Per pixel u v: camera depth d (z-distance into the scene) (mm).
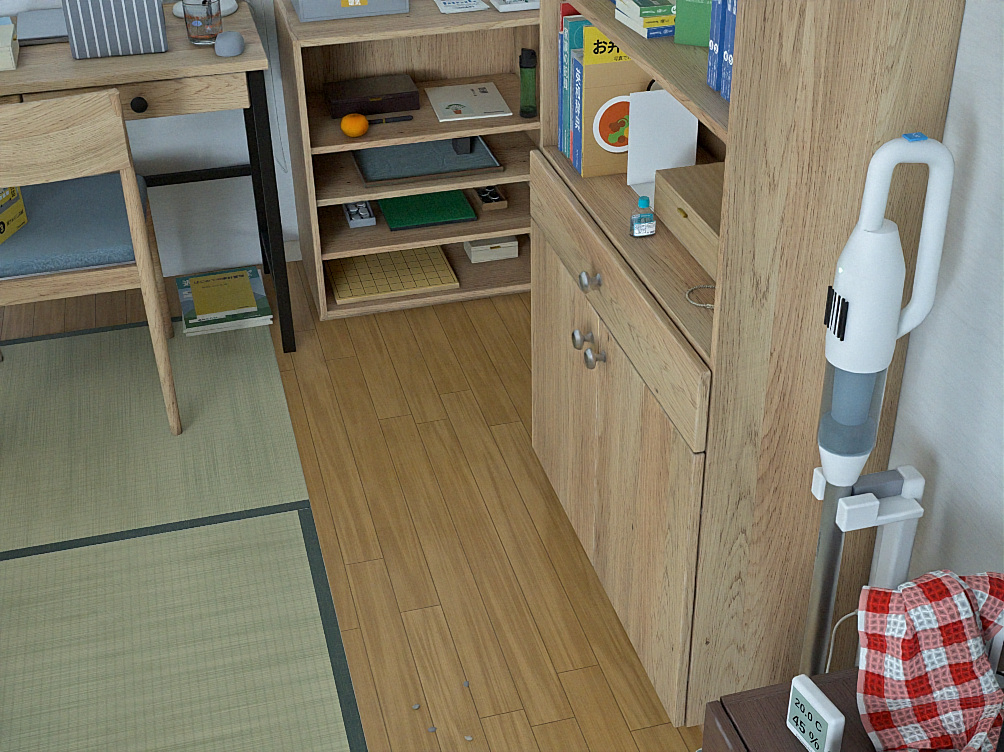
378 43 3284
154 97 2725
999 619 1470
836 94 1530
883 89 1543
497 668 2216
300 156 3082
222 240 3460
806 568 1921
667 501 1890
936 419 1715
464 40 3339
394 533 2530
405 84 3205
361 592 2386
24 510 2612
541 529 2534
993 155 1508
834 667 2050
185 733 2103
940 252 1483
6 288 2609
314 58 3261
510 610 2338
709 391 1708
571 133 2249
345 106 3136
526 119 3121
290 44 2899
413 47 3313
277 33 3187
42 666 2237
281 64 3211
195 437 2823
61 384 3017
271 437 2818
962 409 1652
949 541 1730
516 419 2862
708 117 1614
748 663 1993
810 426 1782
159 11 2741
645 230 2001
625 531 2120
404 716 2126
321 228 3253
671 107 2125
